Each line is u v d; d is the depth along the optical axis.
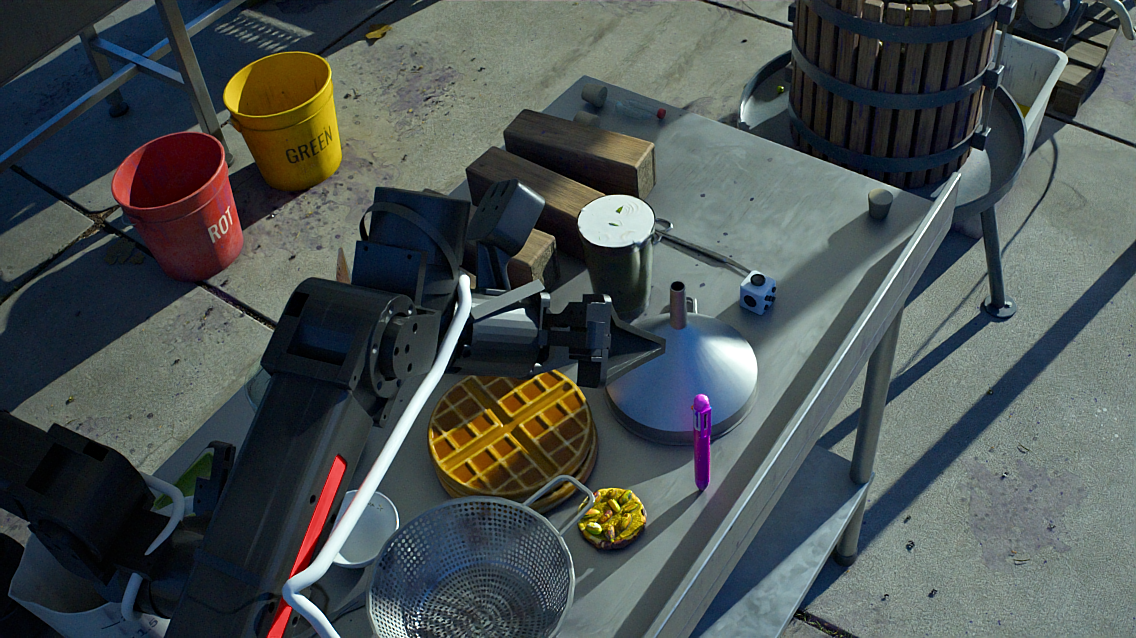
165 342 2.390
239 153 2.866
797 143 2.048
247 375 2.323
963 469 2.149
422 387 0.633
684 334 1.130
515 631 0.997
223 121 2.973
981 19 1.741
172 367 2.338
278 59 2.731
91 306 2.471
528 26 3.269
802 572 1.691
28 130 2.979
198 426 2.224
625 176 1.368
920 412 2.249
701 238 1.364
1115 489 2.107
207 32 3.309
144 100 3.059
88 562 0.645
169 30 2.498
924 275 2.524
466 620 1.005
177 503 0.694
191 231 2.406
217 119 2.736
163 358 2.356
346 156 2.846
